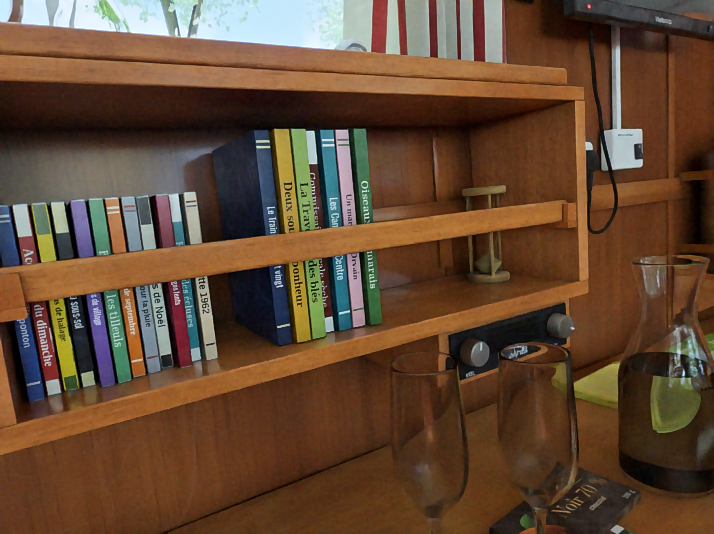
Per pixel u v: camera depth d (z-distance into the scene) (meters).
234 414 0.576
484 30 0.647
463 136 0.721
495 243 0.713
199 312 0.412
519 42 0.764
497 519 0.515
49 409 0.339
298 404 0.618
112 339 0.374
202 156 0.535
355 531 0.516
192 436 0.553
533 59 0.783
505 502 0.541
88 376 0.378
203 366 0.403
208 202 0.542
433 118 0.613
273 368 0.406
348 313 0.473
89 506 0.505
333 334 0.464
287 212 0.427
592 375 0.830
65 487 0.492
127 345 0.386
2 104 0.357
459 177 0.723
